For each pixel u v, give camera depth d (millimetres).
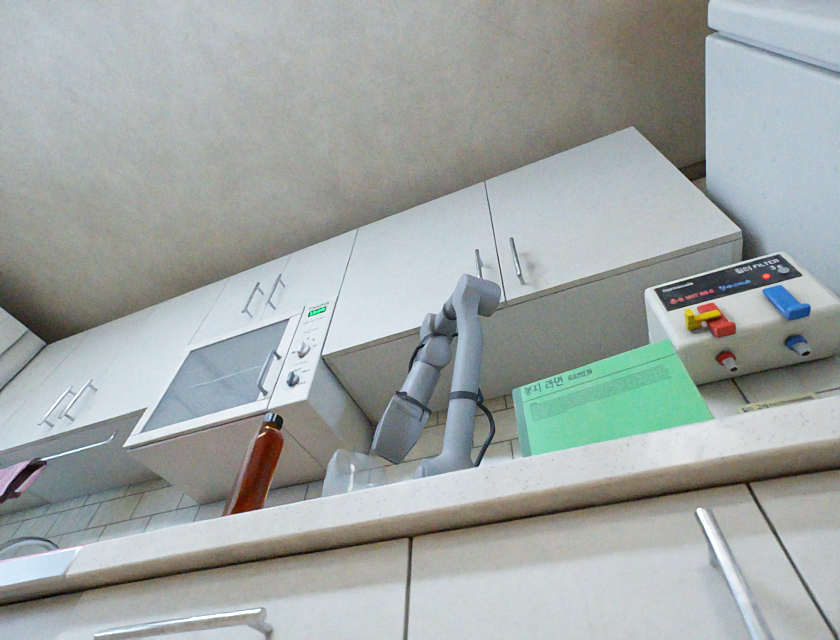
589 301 1049
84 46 1497
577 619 346
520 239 1223
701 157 1661
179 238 1949
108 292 2152
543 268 1090
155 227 1919
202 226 1909
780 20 694
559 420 533
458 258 1276
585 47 1451
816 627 295
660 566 350
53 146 1712
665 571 347
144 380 1491
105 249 1997
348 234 1714
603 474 386
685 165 1681
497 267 1169
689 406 467
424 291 1220
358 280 1413
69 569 561
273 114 1611
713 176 1060
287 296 1529
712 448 366
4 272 2096
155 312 1924
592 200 1225
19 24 1466
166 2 1411
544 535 400
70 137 1688
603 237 1087
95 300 2186
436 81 1527
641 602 338
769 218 874
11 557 1599
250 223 1893
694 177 1666
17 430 1591
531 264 1121
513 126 1612
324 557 470
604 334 1112
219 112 1612
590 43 1443
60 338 2357
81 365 1810
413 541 445
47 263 2056
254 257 2000
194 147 1695
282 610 445
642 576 350
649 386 505
